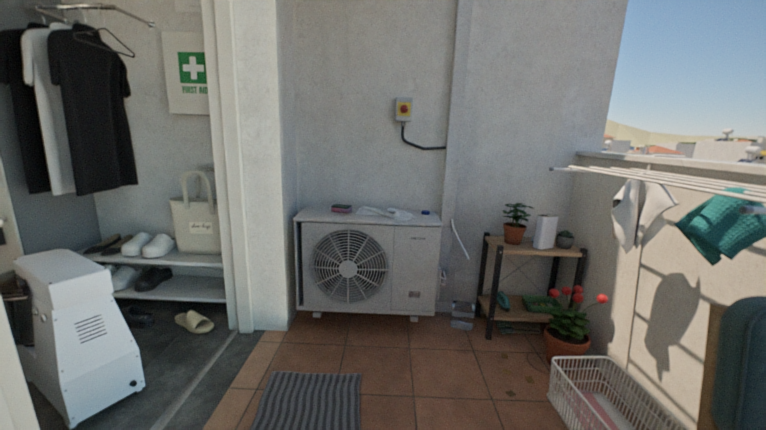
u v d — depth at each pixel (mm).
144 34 1833
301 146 1846
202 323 1816
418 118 1799
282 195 1644
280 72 1535
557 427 1260
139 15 1809
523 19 1670
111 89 1767
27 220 1666
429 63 1730
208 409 1281
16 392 692
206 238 1921
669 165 1229
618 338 1462
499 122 1797
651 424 1175
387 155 1851
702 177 1093
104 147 1702
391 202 1916
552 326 1576
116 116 1807
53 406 1253
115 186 1798
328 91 1772
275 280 1745
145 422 1208
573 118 1785
